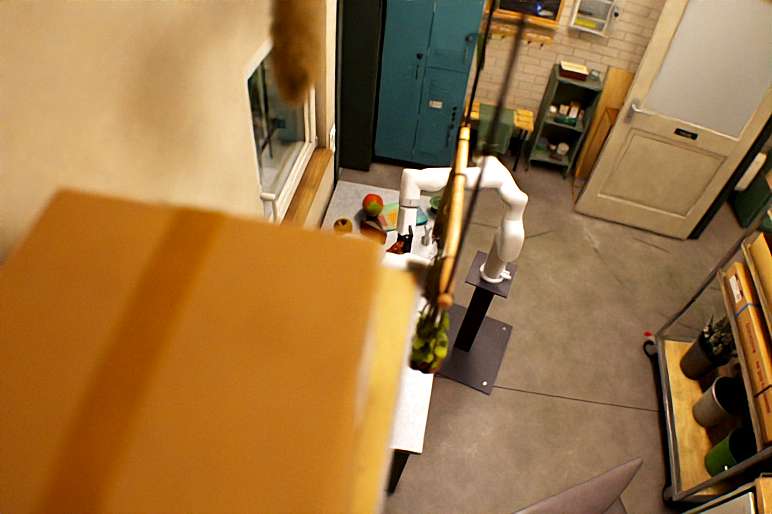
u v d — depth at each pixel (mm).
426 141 3673
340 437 342
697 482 2289
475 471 2488
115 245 432
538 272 3381
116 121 679
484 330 3038
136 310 391
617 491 1802
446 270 992
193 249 436
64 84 547
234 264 430
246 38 1086
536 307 3192
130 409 337
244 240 448
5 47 434
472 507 2364
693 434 2469
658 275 3454
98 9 570
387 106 3498
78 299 392
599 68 3495
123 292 401
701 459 2373
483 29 3445
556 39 3400
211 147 1039
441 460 2517
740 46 2486
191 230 450
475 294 2520
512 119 3745
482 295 2502
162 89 788
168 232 447
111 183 701
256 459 326
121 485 301
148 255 428
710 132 2953
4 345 355
